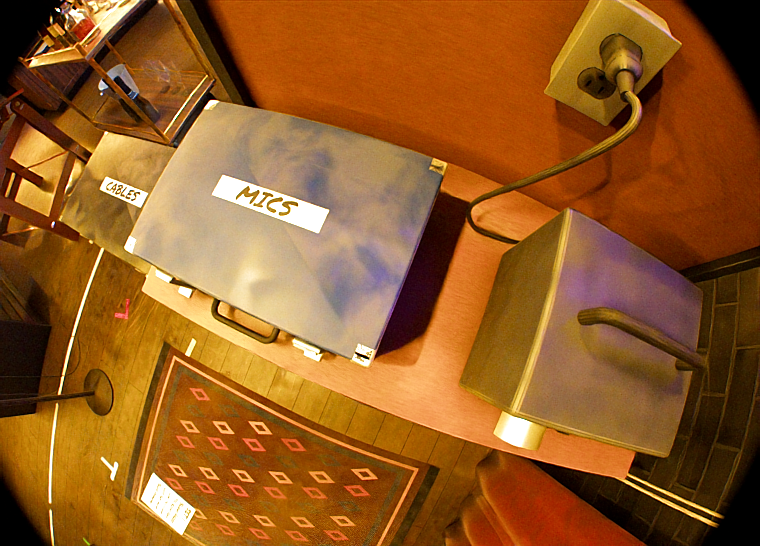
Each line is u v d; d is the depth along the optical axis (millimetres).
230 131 356
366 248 324
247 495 1083
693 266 359
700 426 393
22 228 1350
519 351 252
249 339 419
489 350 328
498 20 204
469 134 380
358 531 1053
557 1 159
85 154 1271
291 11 265
